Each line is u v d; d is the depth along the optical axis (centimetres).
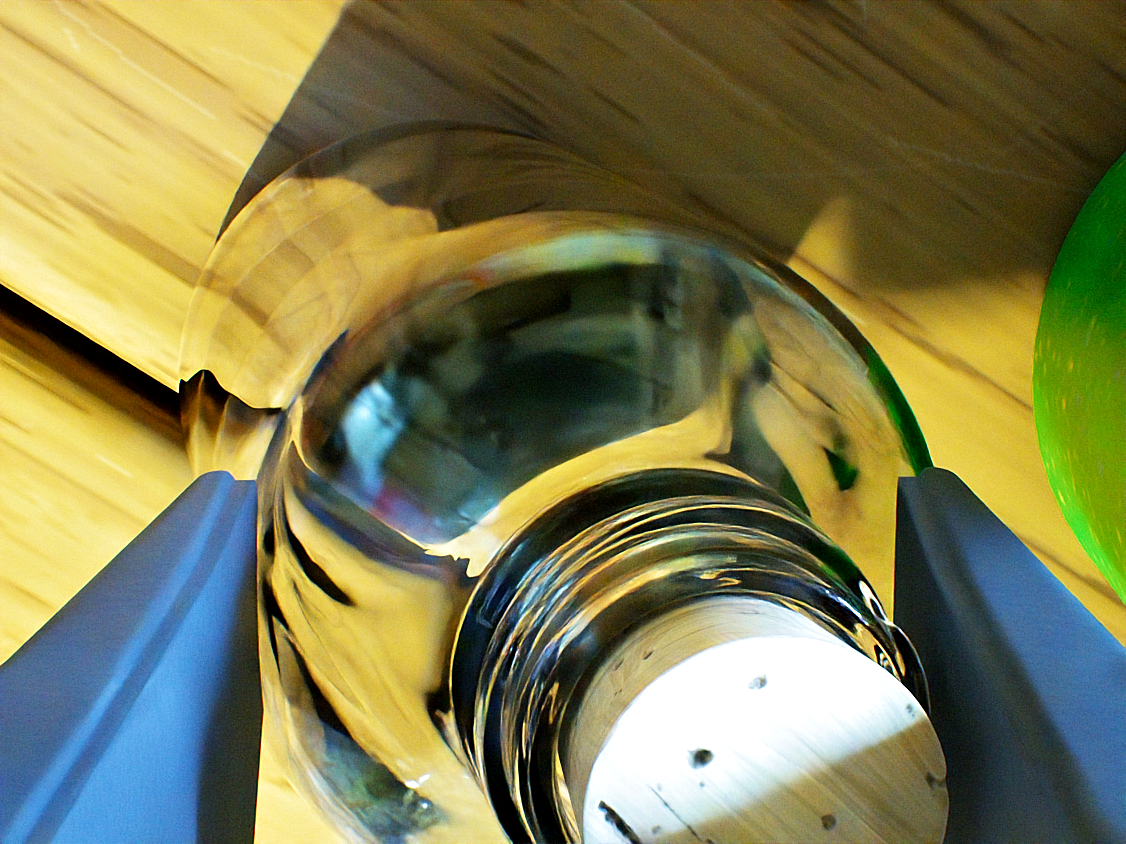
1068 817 9.2
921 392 20.9
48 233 19.4
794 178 20.3
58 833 9.2
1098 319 18.6
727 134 20.1
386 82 19.6
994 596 11.2
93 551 19.9
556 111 19.9
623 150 20.0
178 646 11.1
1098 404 18.3
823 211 20.4
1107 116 20.7
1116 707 10.0
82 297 19.5
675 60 19.9
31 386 19.6
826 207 20.4
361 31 19.5
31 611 19.9
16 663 10.6
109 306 19.6
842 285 20.6
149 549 11.9
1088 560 21.4
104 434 19.8
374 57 19.5
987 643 10.8
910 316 20.7
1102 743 9.7
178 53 19.3
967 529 12.0
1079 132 20.6
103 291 19.5
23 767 9.6
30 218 19.3
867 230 20.5
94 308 19.6
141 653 10.8
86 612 11.1
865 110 20.3
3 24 19.0
